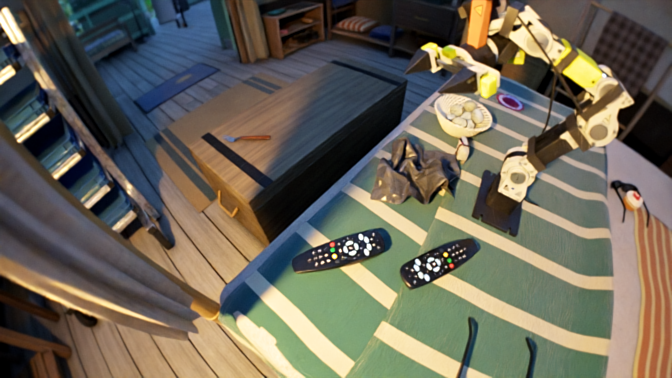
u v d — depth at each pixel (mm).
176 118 1884
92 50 2779
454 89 341
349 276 518
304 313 474
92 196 779
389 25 2570
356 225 590
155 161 1580
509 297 462
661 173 663
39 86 551
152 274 293
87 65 1188
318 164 989
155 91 2236
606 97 273
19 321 847
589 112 307
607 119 309
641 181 640
